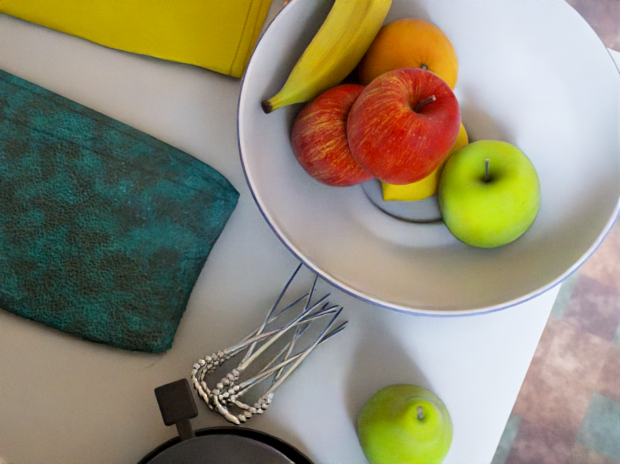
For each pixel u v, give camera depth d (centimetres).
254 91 78.2
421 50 77.5
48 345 81.0
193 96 86.9
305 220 79.3
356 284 76.2
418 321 81.7
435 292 77.3
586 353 172.9
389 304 72.2
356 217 81.9
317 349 81.0
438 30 79.0
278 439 76.9
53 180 82.4
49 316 80.4
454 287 77.7
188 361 80.7
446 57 78.2
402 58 77.5
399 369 80.7
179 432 75.2
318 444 79.0
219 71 86.5
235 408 79.7
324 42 78.4
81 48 88.1
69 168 82.6
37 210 81.9
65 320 80.2
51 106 84.8
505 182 75.0
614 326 174.2
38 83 87.1
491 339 81.4
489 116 84.3
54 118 84.4
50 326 80.6
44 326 81.4
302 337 81.3
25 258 80.9
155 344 79.9
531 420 169.8
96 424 79.3
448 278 78.5
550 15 80.1
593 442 168.9
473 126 84.4
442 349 81.1
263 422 79.5
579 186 79.2
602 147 78.5
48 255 80.8
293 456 76.8
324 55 78.3
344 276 76.6
